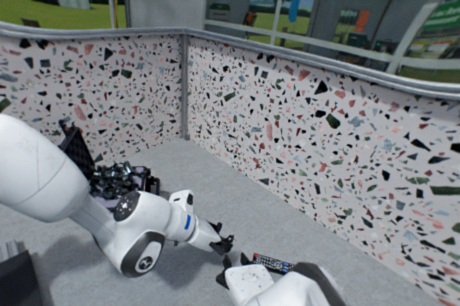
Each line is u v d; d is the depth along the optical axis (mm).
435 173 712
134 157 1395
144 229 494
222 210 1101
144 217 486
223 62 1183
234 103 1220
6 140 306
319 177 1010
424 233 787
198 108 1447
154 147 1505
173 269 843
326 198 1019
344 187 944
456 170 682
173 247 918
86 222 512
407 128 723
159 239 510
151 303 737
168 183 1227
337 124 883
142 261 487
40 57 907
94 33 980
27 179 321
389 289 841
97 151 1263
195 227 611
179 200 616
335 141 910
